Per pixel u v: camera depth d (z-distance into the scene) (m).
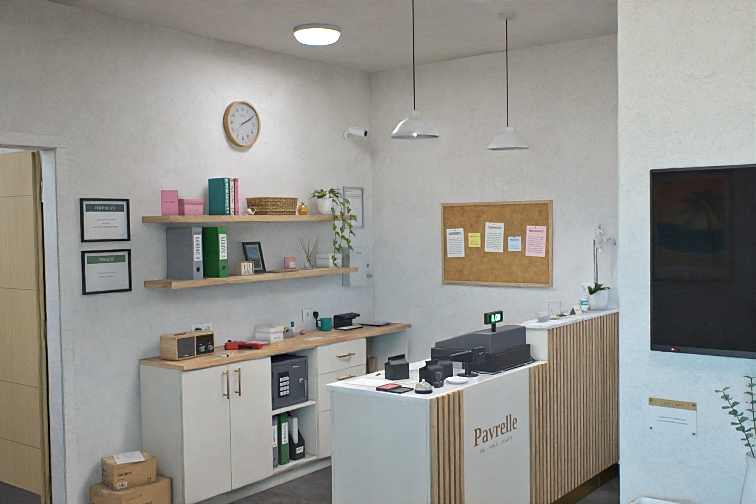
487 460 4.040
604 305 5.250
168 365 4.659
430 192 6.235
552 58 5.587
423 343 6.328
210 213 5.176
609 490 5.092
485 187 5.943
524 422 4.347
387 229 6.497
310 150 5.997
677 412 2.551
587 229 5.482
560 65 5.553
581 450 4.891
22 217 4.561
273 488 5.231
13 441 4.714
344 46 5.573
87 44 4.540
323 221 6.119
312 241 6.025
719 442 2.483
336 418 3.955
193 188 5.140
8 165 4.630
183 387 4.600
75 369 4.502
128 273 4.759
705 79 2.466
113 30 4.670
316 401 5.519
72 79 4.469
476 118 5.966
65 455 4.448
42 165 4.461
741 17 2.398
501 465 4.153
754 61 2.381
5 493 4.790
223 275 5.009
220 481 4.825
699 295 2.441
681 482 2.557
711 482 2.501
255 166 5.561
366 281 6.405
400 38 5.358
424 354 6.327
